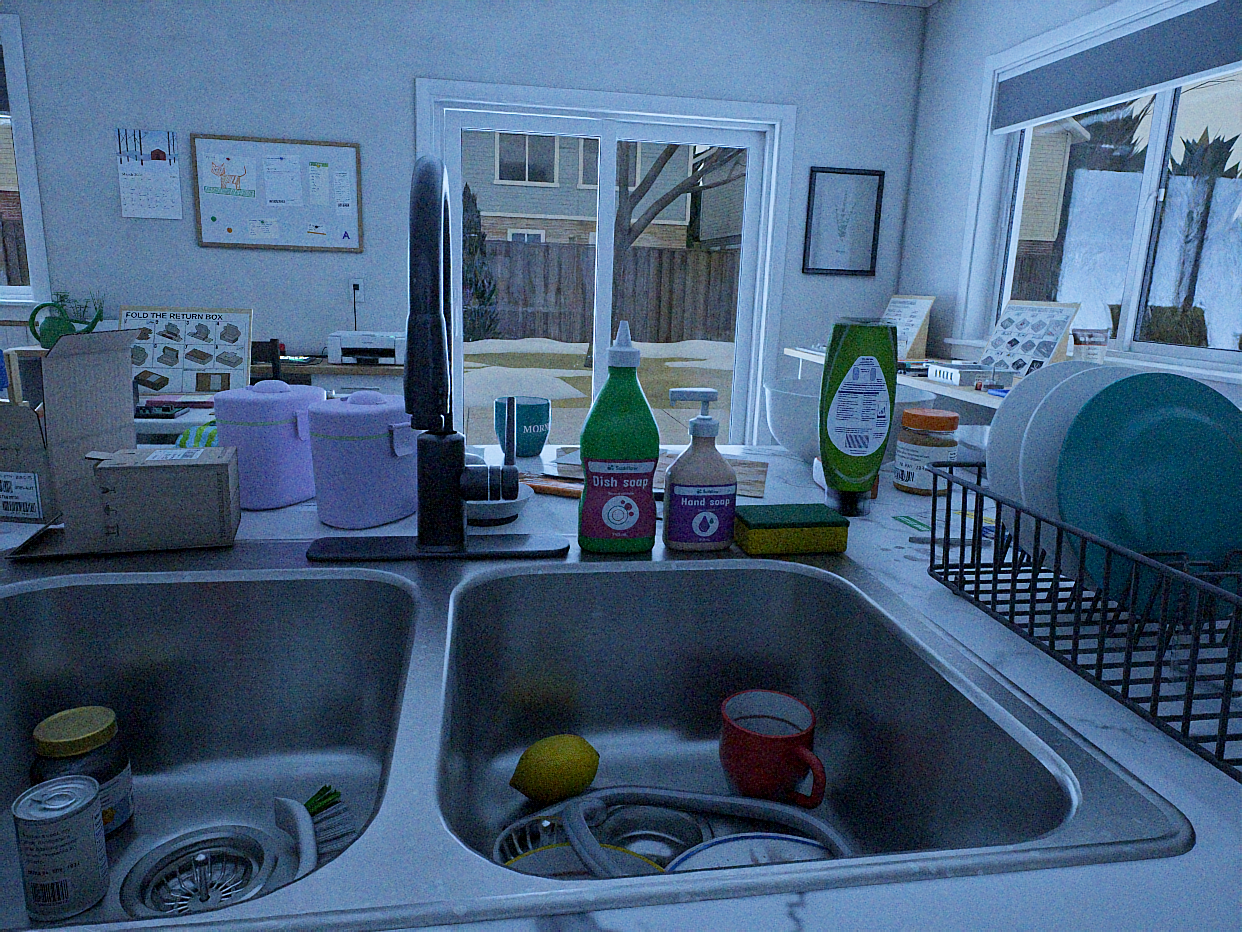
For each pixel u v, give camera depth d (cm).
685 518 84.8
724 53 425.1
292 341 421.8
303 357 401.3
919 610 73.0
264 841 70.4
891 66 440.4
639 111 424.7
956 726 59.9
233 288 411.8
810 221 449.1
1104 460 66.0
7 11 371.1
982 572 77.9
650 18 415.6
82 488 76.6
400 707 53.3
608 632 82.7
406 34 399.3
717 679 85.5
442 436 79.6
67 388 87.9
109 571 74.8
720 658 85.2
